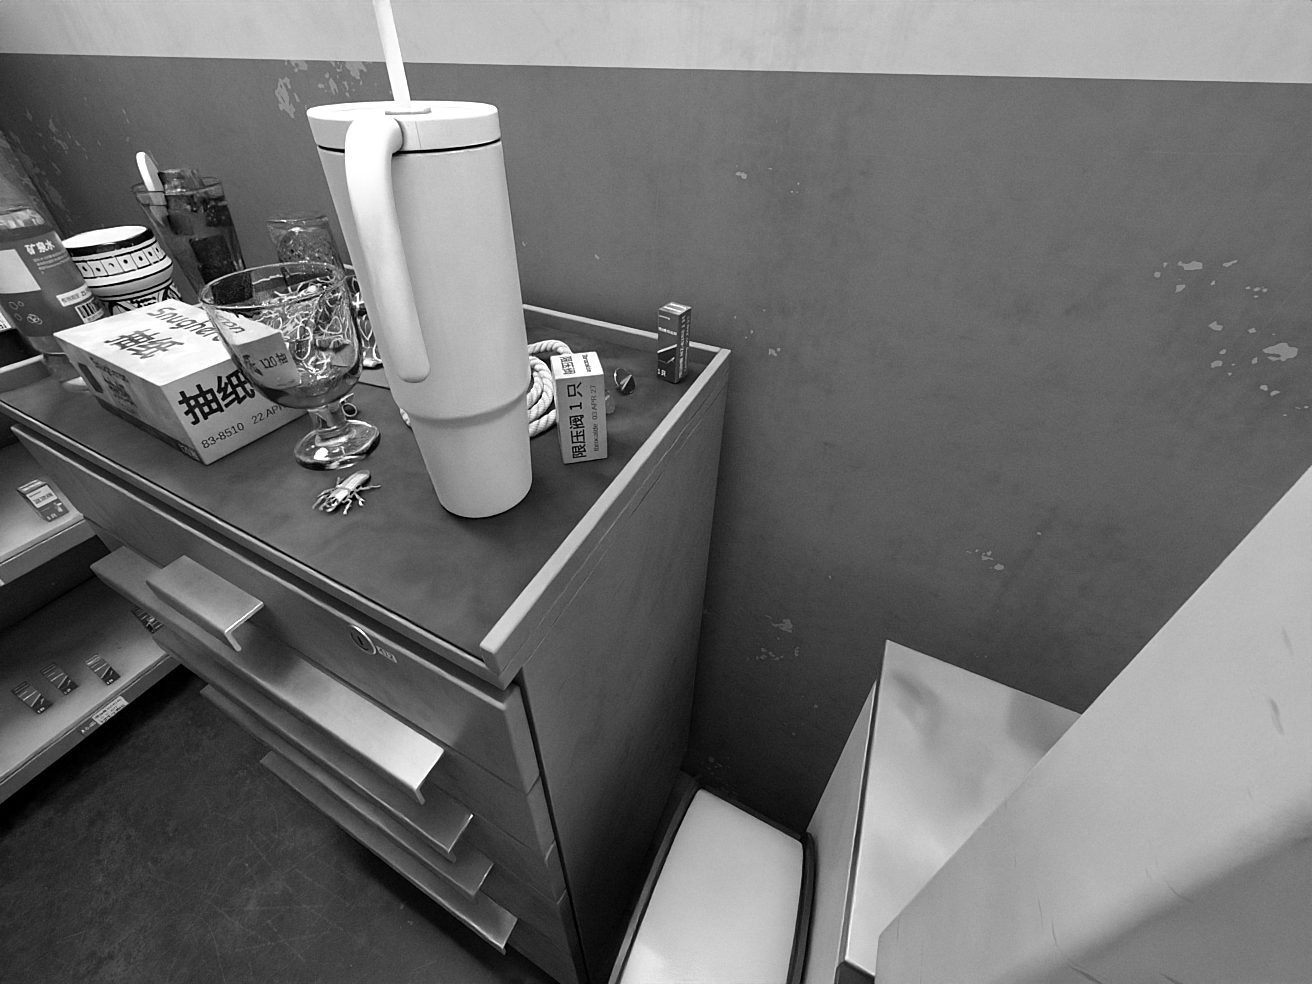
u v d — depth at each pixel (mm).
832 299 525
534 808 405
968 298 471
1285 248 369
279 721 562
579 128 552
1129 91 365
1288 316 386
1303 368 396
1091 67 367
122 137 930
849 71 428
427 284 282
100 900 1015
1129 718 170
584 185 582
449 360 308
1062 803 193
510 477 384
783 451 642
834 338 544
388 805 501
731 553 773
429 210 263
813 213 493
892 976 314
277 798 1155
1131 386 450
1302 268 370
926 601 660
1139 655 174
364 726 438
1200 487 465
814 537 688
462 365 312
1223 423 435
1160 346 428
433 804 502
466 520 392
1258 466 439
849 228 486
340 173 256
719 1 443
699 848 561
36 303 477
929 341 504
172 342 454
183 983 926
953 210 444
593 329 639
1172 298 409
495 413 342
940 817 424
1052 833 194
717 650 910
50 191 1154
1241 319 398
